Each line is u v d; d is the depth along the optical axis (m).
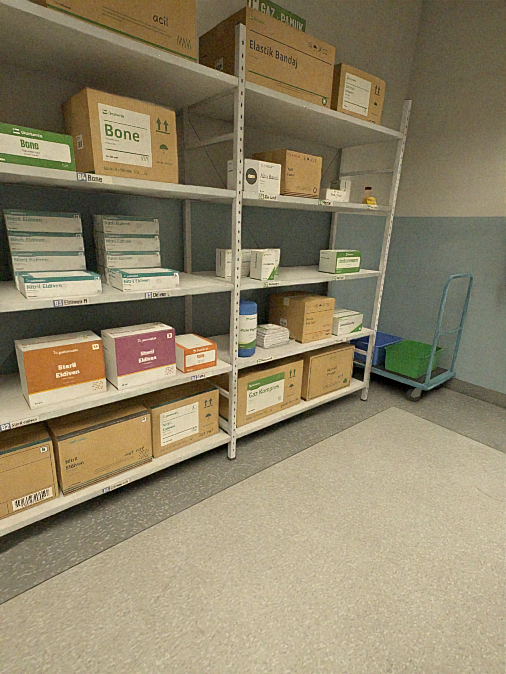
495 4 2.311
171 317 1.989
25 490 1.335
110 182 1.202
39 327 1.602
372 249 2.983
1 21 1.042
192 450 1.728
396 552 1.409
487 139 2.432
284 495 1.669
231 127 1.932
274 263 1.792
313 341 2.152
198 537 1.433
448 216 2.676
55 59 1.260
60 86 1.444
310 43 1.612
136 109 1.246
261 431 2.172
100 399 1.369
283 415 2.078
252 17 1.429
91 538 1.416
